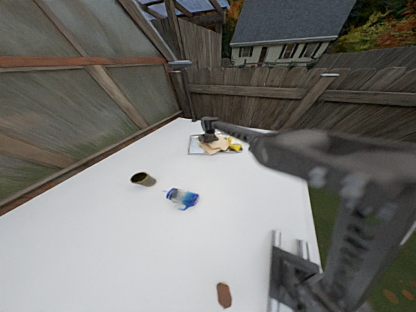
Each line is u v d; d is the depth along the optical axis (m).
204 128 0.446
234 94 1.097
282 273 0.283
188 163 0.654
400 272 0.777
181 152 0.735
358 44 13.053
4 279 0.313
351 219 0.098
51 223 0.422
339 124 1.034
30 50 0.463
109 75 0.705
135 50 0.780
